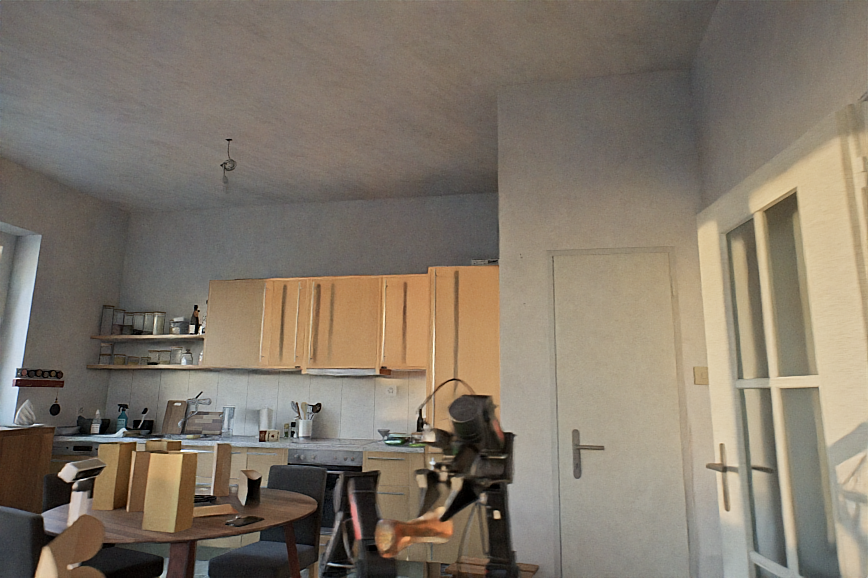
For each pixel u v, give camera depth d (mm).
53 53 3023
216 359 4836
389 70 3138
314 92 3378
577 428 2808
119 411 5031
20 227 4522
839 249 1431
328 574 1461
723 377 2053
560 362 2884
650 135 3045
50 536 2775
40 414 4658
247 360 4777
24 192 4564
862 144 1412
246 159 4365
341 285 4739
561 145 3133
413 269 5009
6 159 4419
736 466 1954
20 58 3073
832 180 1459
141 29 2812
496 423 1253
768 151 2034
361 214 5210
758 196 1820
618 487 2720
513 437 1366
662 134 3034
